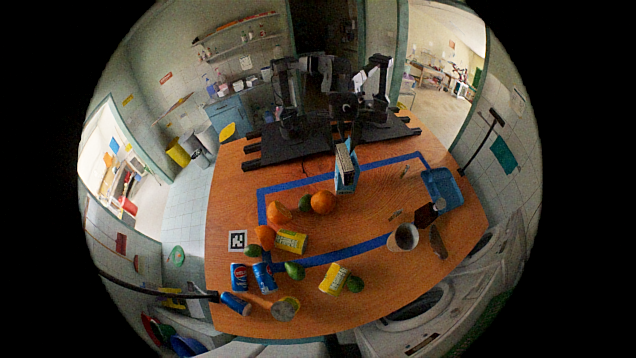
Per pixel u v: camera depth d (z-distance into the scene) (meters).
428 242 0.446
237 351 0.362
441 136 1.900
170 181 1.797
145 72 0.692
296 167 0.742
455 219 0.465
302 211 0.574
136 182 2.162
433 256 0.405
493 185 0.497
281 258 0.497
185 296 0.245
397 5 0.556
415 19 1.632
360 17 1.156
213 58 1.223
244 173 0.755
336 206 0.601
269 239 0.463
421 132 0.834
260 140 0.904
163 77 0.998
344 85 0.265
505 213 0.329
